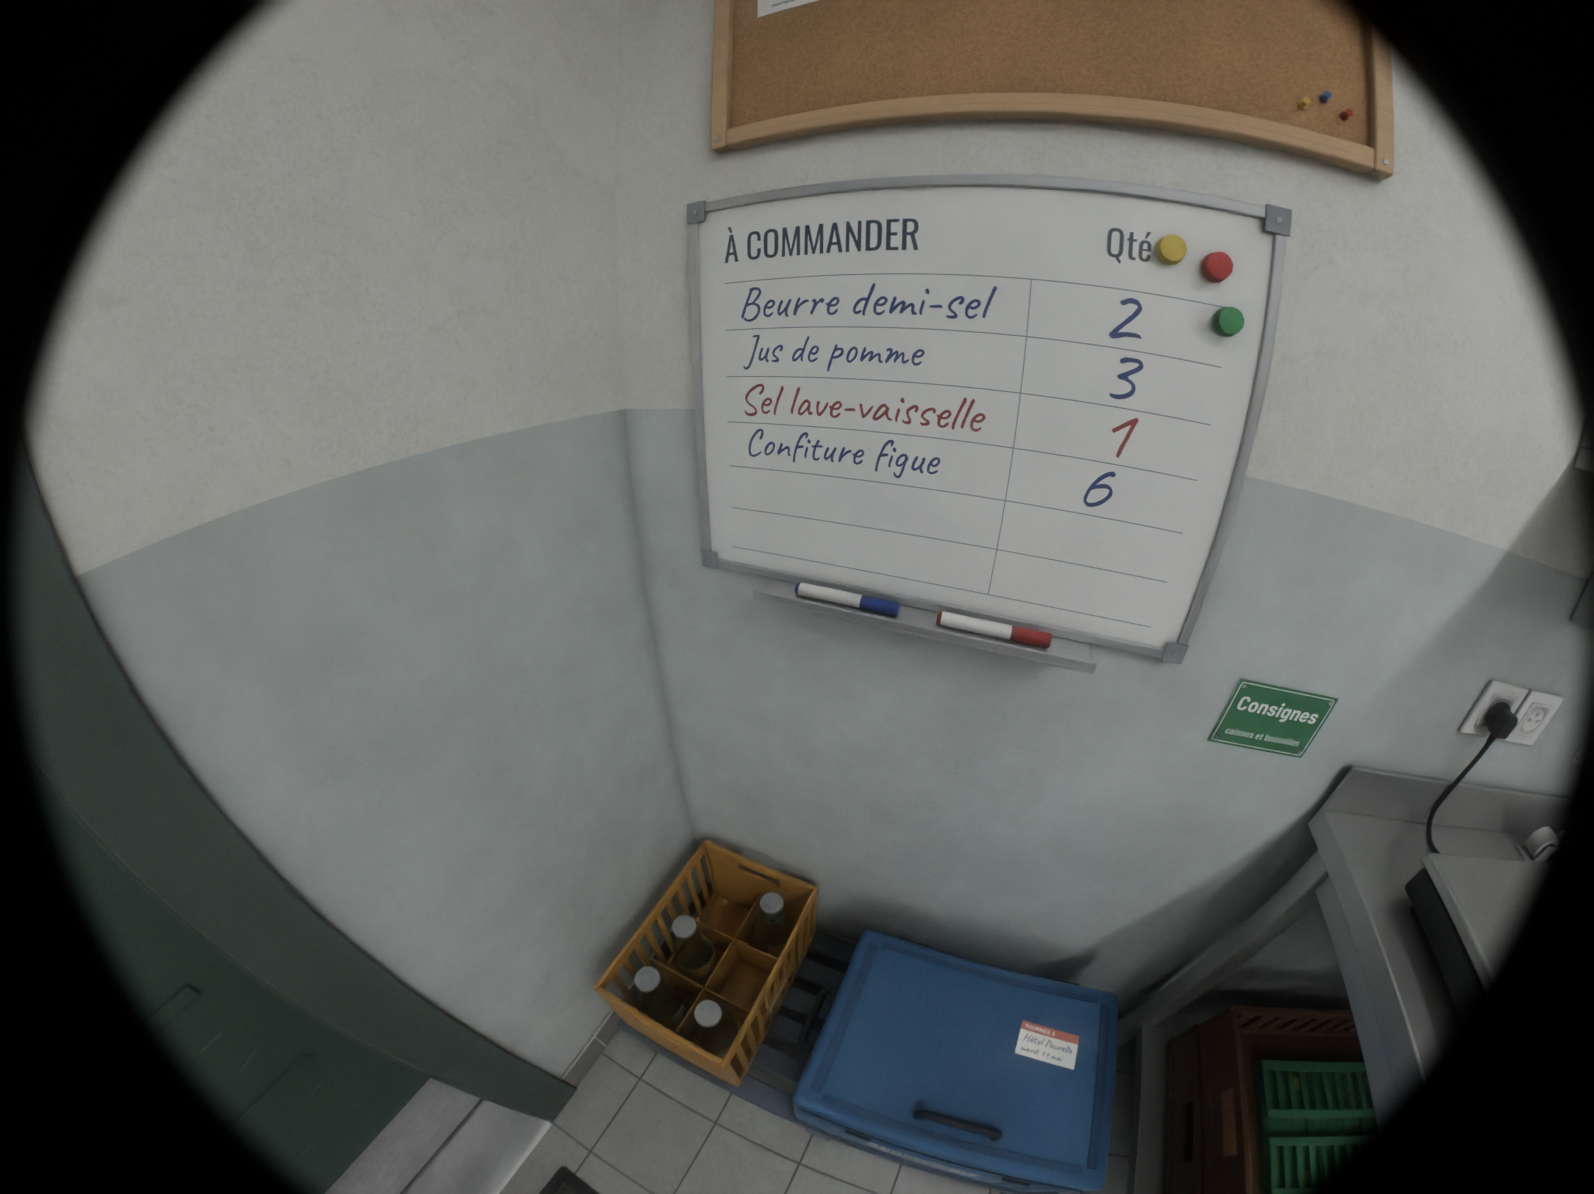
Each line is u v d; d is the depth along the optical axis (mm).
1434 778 334
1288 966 536
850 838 830
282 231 209
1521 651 237
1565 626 194
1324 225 237
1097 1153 366
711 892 1111
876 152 383
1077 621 491
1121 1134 565
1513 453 200
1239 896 535
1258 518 373
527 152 377
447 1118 532
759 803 896
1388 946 236
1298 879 429
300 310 246
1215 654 443
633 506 705
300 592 300
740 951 908
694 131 434
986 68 298
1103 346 374
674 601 754
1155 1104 496
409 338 344
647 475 673
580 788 690
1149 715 505
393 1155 400
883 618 524
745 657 739
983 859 718
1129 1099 630
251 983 291
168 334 160
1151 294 335
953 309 417
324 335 272
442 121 283
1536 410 171
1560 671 205
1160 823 553
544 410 517
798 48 344
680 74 403
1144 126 272
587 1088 705
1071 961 750
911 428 485
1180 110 243
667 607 767
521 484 512
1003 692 580
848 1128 477
